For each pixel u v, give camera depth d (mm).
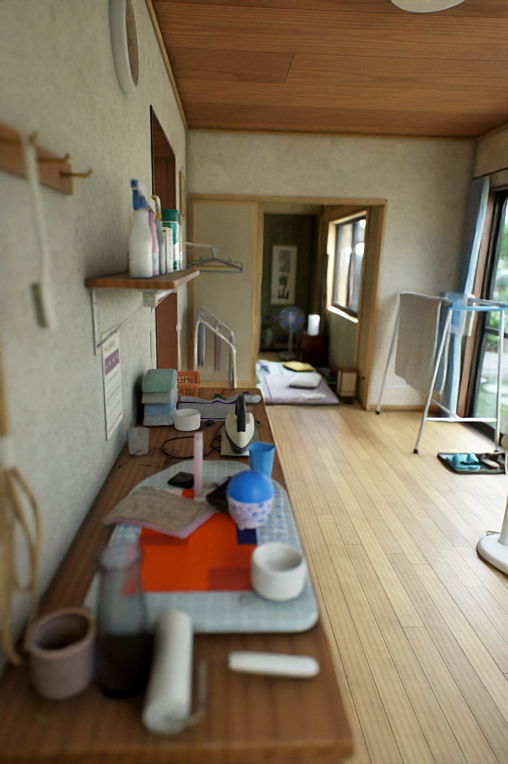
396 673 1677
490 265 3975
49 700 691
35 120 844
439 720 1513
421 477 3197
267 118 3620
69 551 1033
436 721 1510
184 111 3502
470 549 2410
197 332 3529
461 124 3672
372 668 1694
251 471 1052
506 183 3619
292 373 5771
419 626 1894
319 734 652
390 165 4060
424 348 3649
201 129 3908
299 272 7744
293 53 2475
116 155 1465
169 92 2805
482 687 1635
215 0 1991
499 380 3480
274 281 7738
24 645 786
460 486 3084
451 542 2465
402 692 1605
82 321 1130
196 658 767
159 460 1500
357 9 2035
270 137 3964
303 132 3949
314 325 6287
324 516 2678
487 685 1643
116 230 1473
